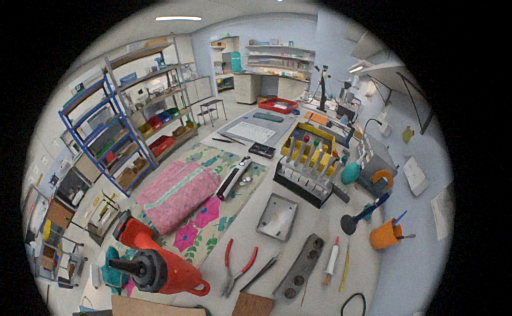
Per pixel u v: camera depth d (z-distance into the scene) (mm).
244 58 1907
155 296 214
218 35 1368
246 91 2349
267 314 190
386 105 244
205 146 472
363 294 170
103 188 1575
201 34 1362
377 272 188
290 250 264
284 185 349
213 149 456
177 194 319
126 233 210
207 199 343
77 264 682
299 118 608
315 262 221
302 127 522
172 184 342
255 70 2132
